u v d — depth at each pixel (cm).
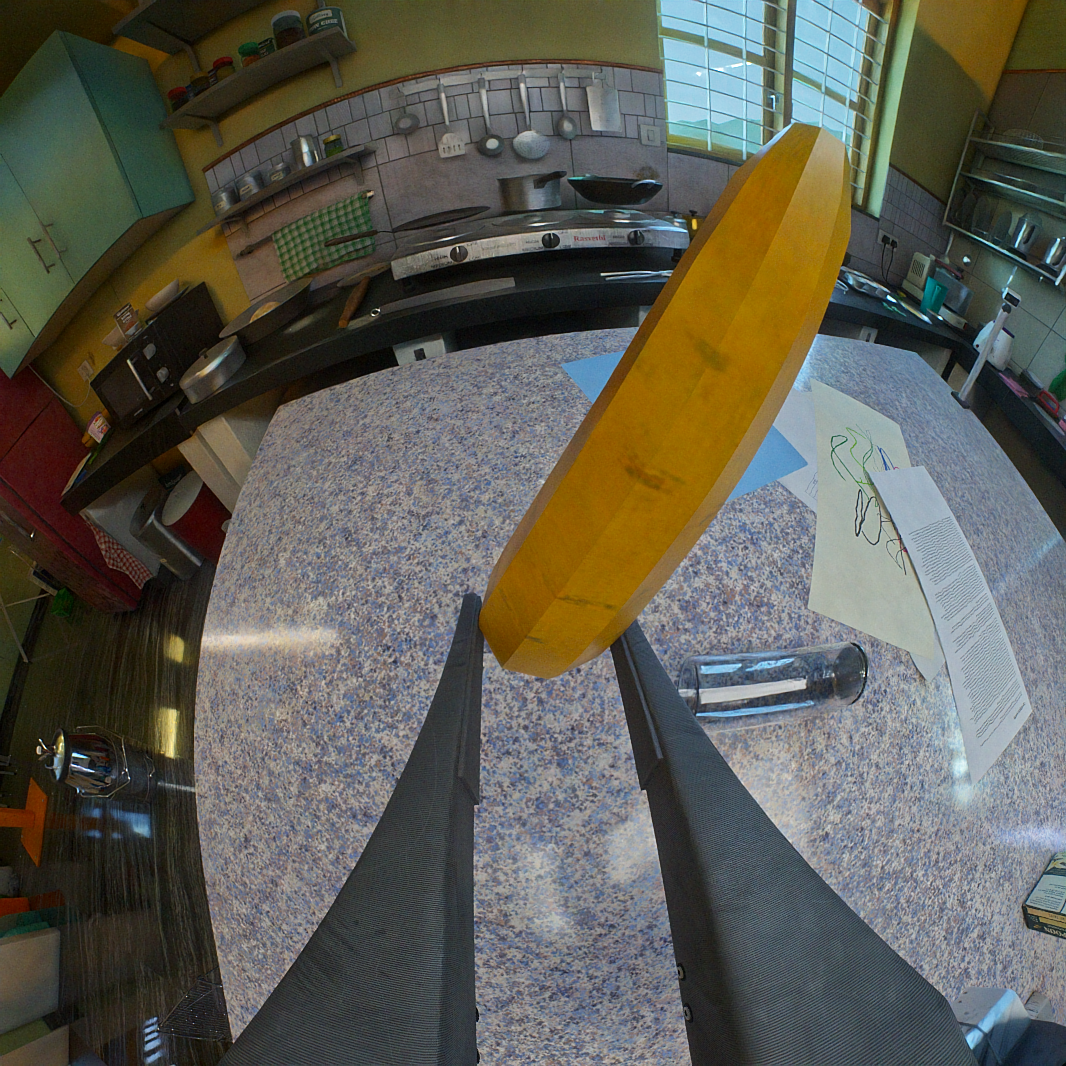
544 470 40.6
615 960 12.4
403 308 66.9
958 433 39.3
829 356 53.2
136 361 58.7
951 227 56.7
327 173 66.8
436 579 34.2
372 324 65.0
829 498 34.4
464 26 32.7
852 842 13.6
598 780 22.9
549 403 47.2
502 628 8.1
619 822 20.6
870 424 41.4
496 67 47.3
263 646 31.0
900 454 37.3
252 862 16.6
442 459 43.2
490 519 37.5
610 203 71.3
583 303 68.8
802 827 16.5
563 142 73.6
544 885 17.9
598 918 15.4
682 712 6.3
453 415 47.8
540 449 42.5
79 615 123.8
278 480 45.2
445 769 5.5
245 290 89.3
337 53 30.2
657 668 7.5
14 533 48.8
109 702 89.0
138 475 118.0
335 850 19.2
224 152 43.4
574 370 51.2
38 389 50.1
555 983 11.3
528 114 62.5
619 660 8.7
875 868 10.7
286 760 24.1
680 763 5.3
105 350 71.8
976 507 29.1
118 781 51.0
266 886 15.3
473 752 6.7
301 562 36.7
